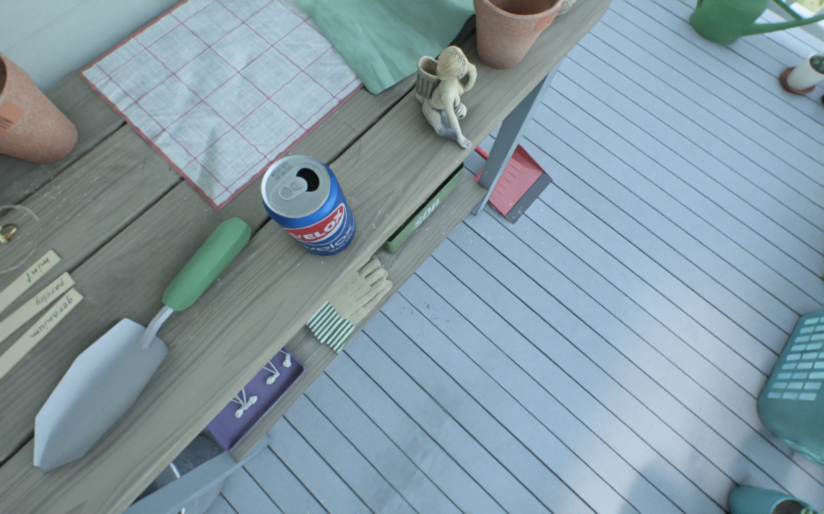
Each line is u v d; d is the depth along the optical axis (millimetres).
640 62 1464
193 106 436
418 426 1070
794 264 1237
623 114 1392
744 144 1366
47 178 408
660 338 1157
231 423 860
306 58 459
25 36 412
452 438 1062
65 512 318
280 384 886
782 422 1004
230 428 857
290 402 878
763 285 1214
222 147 421
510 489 1028
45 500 321
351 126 435
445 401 1090
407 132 434
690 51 1485
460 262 1212
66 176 408
